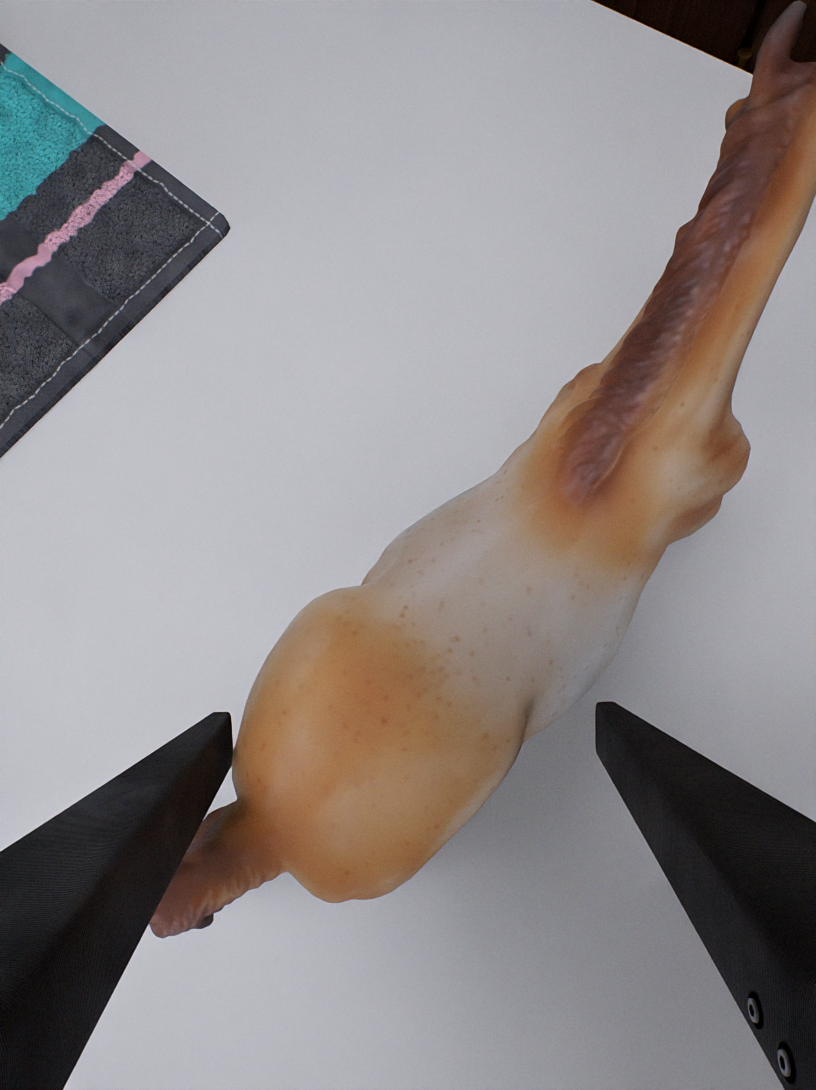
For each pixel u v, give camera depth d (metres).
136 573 0.289
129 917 0.111
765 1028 0.091
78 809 0.125
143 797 0.129
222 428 0.301
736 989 0.099
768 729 0.263
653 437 0.154
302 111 0.334
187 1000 0.253
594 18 0.336
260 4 0.349
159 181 0.324
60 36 0.351
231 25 0.347
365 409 0.299
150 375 0.308
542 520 0.158
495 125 0.326
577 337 0.301
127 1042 0.251
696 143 0.319
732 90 0.324
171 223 0.319
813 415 0.288
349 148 0.328
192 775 0.144
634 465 0.155
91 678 0.280
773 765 0.260
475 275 0.310
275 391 0.303
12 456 0.303
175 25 0.349
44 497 0.298
